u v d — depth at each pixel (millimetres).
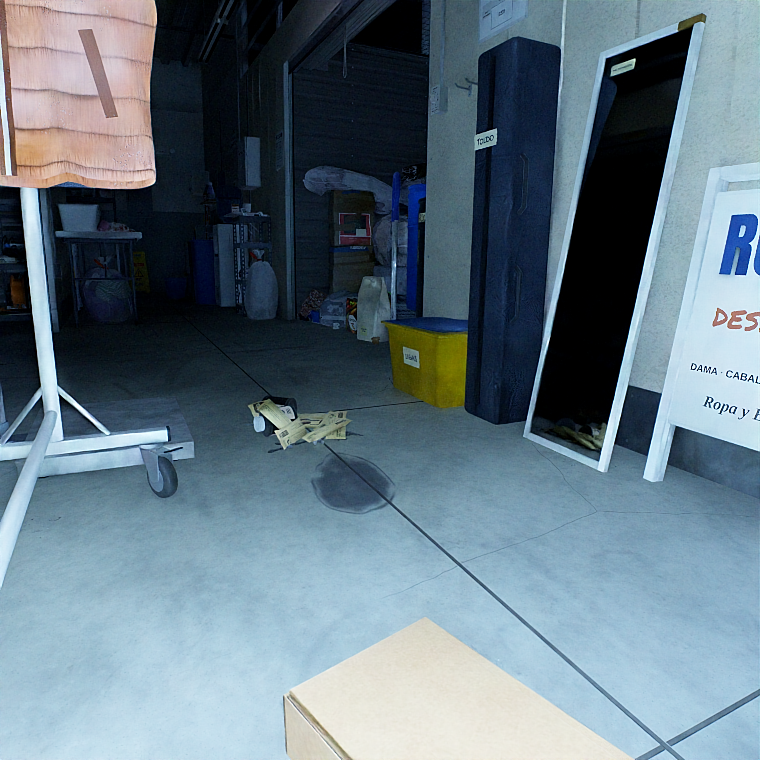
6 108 897
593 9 1659
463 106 2314
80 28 922
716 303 1310
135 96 971
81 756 620
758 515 1255
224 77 6728
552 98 1744
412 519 1228
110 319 4632
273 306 5006
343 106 4937
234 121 6380
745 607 914
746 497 1353
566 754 536
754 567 1037
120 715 681
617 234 1533
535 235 1818
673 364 1396
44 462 1369
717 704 708
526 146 1736
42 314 1150
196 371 2747
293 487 1388
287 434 1662
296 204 4954
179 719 679
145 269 8253
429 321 2329
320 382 2547
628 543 1130
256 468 1508
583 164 1663
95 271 4553
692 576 1009
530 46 1670
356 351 3390
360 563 1047
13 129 911
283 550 1089
